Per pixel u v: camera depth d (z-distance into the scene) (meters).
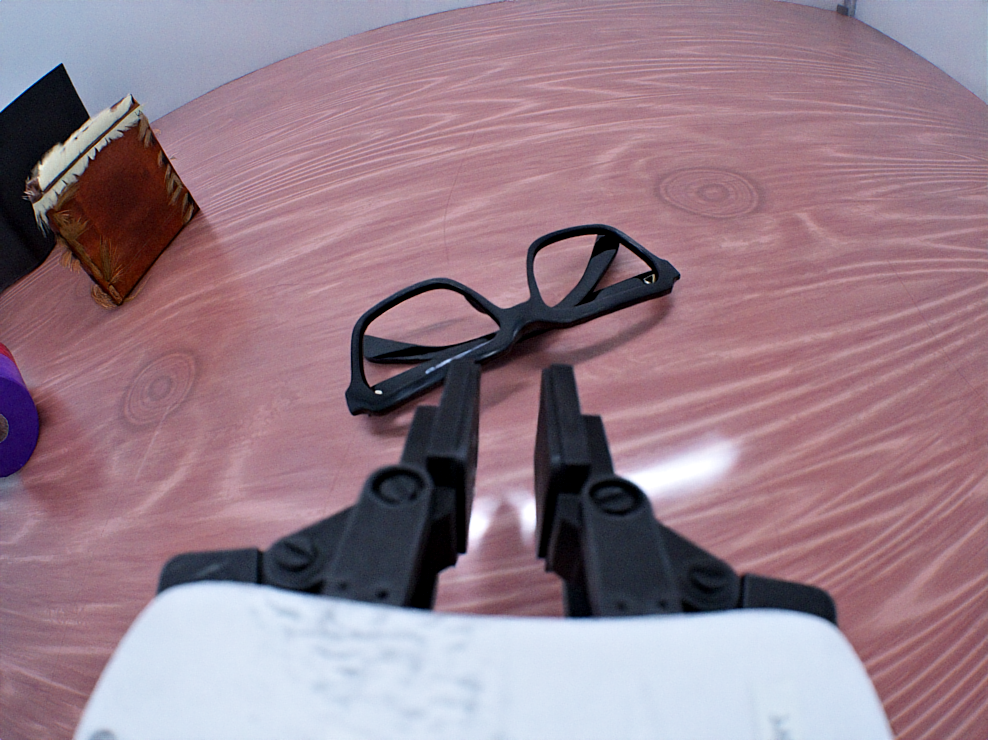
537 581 0.139
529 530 0.149
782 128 0.272
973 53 0.320
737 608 0.066
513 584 0.140
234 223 0.283
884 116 0.287
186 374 0.210
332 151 0.316
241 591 0.050
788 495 0.140
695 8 0.480
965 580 0.102
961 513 0.117
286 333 0.214
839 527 0.129
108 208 0.226
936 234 0.199
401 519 0.073
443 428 0.091
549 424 0.095
